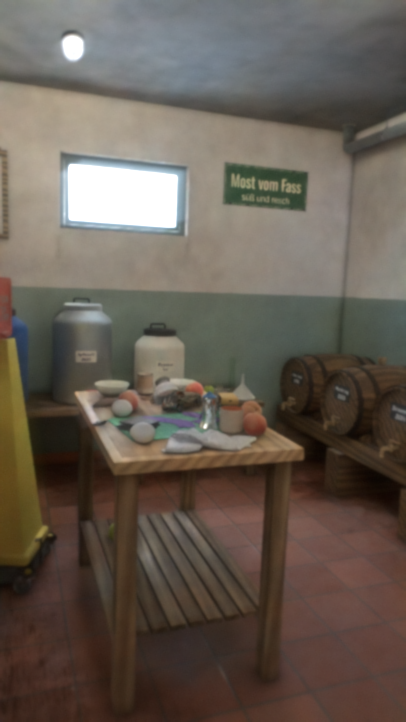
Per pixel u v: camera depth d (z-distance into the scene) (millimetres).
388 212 3872
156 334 3545
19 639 1937
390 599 2274
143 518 2469
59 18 2551
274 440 1739
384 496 3429
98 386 2272
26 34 2728
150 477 3622
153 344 3513
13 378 2242
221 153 3904
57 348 3360
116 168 3739
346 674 1818
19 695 1675
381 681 1791
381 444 2953
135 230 3842
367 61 2904
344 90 3332
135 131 3687
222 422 1789
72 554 2557
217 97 3533
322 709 1662
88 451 2385
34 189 3531
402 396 2805
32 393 3694
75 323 3290
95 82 3345
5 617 2061
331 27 2545
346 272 4367
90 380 3358
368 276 4098
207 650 1913
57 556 2533
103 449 1642
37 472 3641
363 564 2560
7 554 2233
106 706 1643
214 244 3985
